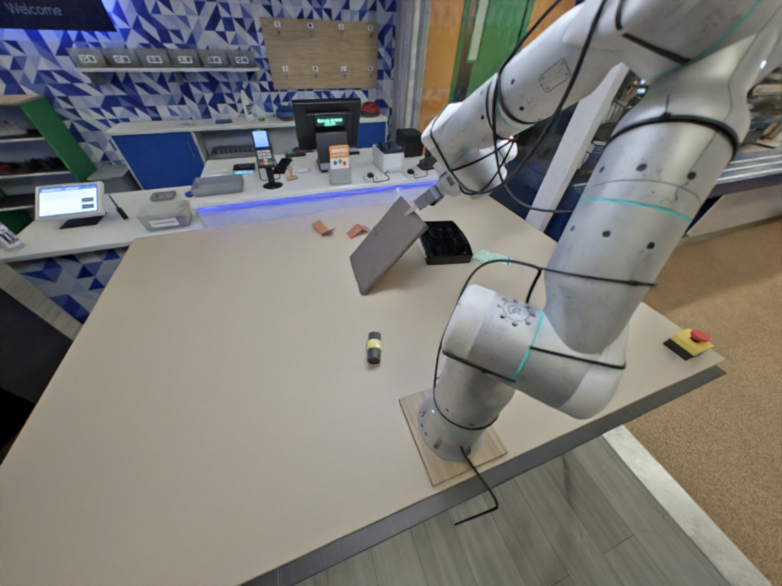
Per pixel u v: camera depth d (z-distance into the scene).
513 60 0.395
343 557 0.484
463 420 0.473
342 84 2.710
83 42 2.028
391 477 0.571
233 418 0.651
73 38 2.001
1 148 2.251
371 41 2.559
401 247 0.884
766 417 1.480
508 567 1.035
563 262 0.318
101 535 0.496
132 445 0.604
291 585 0.458
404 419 0.659
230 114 2.596
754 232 2.974
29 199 2.407
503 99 0.411
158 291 0.964
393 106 3.017
